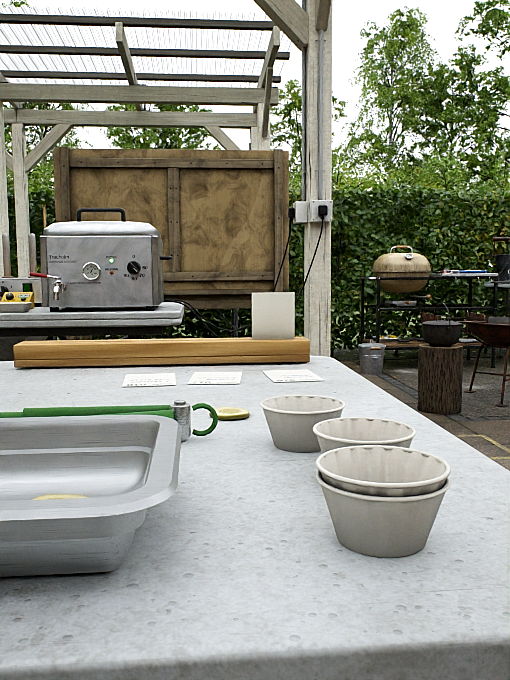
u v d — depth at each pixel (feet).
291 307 2.953
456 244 20.391
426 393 12.783
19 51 15.194
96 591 0.860
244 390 2.282
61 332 6.661
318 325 8.713
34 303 7.680
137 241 6.616
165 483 0.895
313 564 0.934
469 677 0.750
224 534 1.042
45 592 0.858
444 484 0.976
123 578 0.895
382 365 17.579
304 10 8.376
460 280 20.601
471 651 0.747
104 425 1.280
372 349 17.220
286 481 1.300
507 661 0.753
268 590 0.859
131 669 0.712
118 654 0.720
